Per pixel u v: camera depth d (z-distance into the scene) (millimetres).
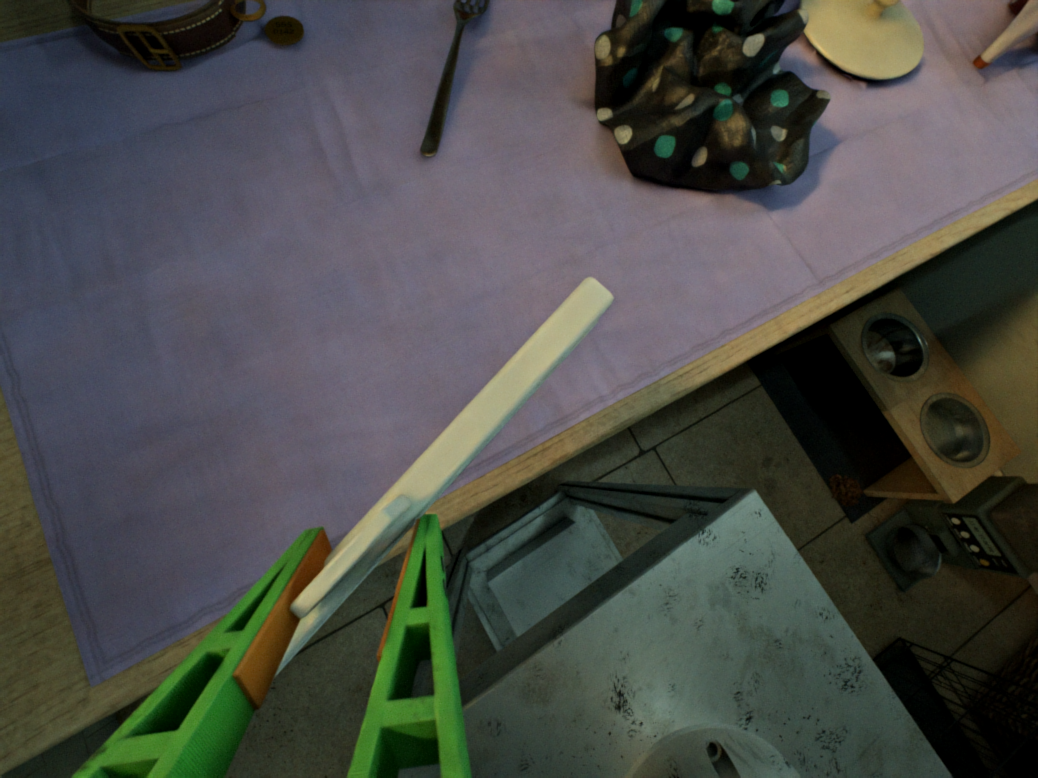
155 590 197
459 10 296
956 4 382
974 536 1050
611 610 291
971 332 1067
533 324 254
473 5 308
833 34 332
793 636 300
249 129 265
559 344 105
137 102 261
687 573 303
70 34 267
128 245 237
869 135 327
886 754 288
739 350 267
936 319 1124
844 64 329
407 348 241
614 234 276
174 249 240
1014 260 934
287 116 271
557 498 970
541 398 243
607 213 280
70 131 251
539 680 275
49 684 185
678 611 295
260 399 224
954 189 323
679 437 1187
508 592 806
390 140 275
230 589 201
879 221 306
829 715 290
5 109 249
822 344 1314
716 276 278
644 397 251
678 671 286
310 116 273
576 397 245
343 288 246
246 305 236
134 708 892
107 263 233
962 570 1185
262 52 281
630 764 269
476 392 239
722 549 310
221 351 228
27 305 223
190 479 211
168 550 202
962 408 1047
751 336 271
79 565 196
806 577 312
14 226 233
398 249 256
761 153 281
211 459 214
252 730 906
